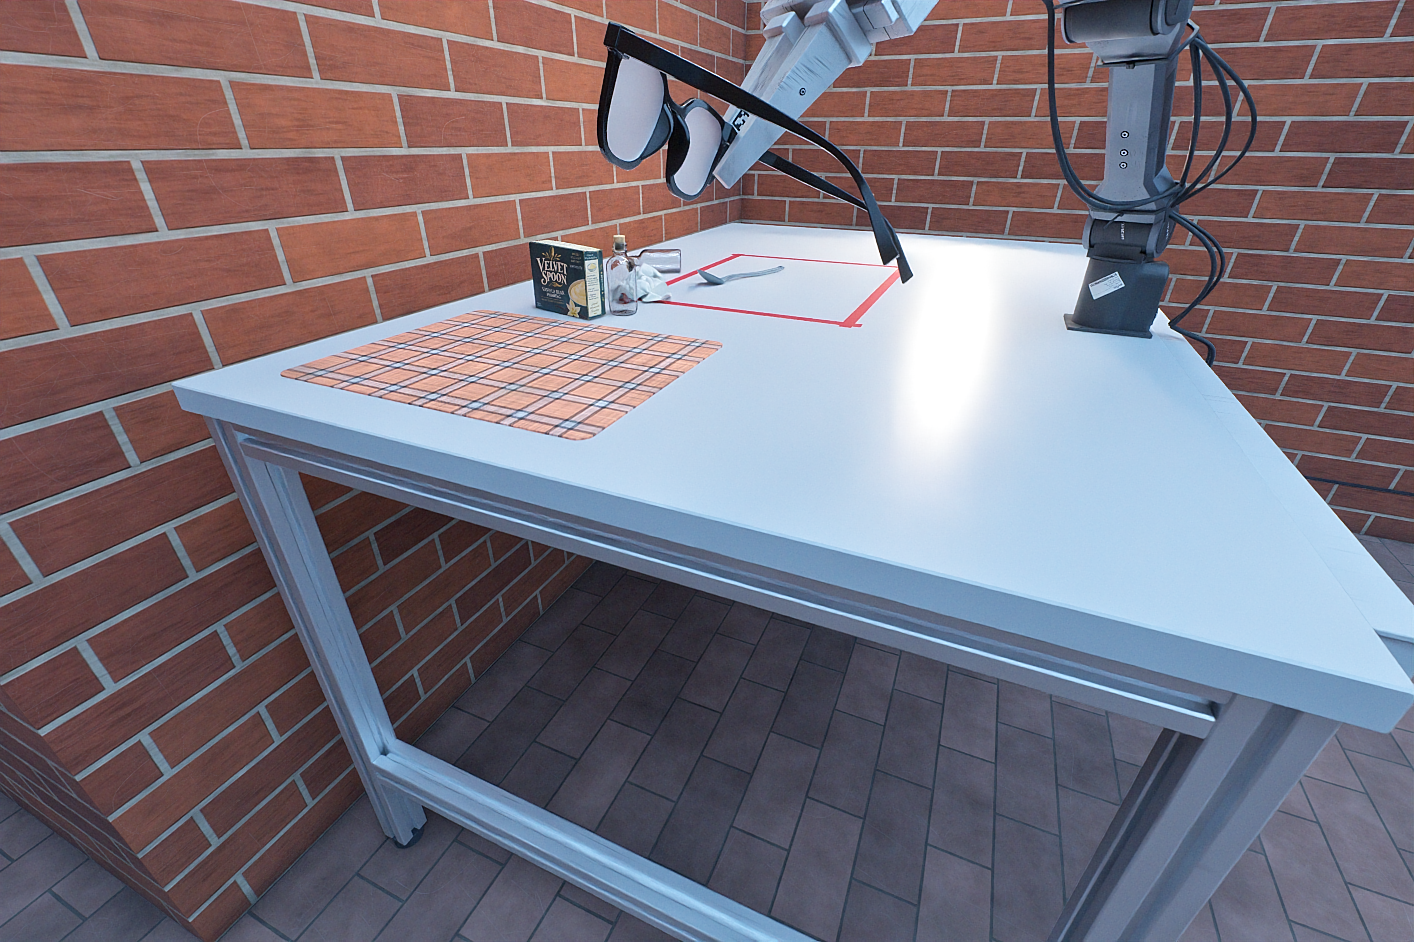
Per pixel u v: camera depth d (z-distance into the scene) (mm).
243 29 666
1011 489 425
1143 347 723
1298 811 1031
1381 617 318
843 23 320
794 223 2008
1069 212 1700
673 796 1044
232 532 761
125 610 673
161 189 629
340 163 792
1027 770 1093
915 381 614
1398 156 1407
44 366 575
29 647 606
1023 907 898
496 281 1088
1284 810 1032
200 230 667
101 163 583
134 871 806
